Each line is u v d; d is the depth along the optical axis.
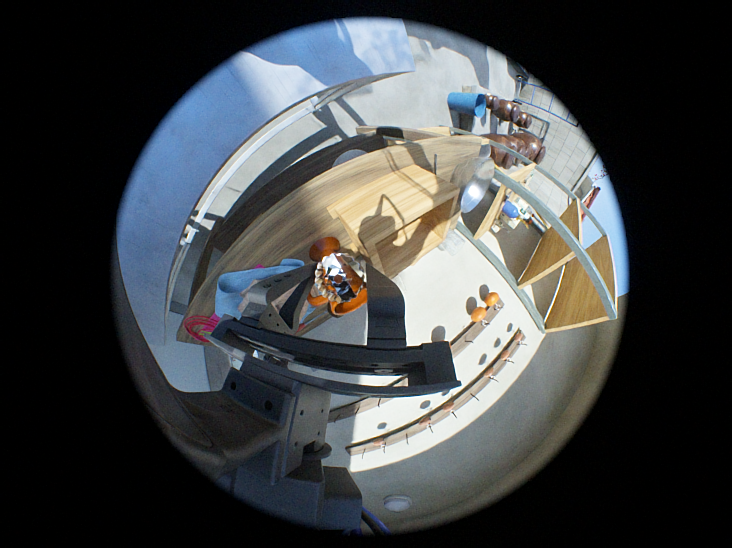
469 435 0.290
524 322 0.443
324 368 0.076
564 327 0.219
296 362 0.076
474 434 0.283
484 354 0.459
